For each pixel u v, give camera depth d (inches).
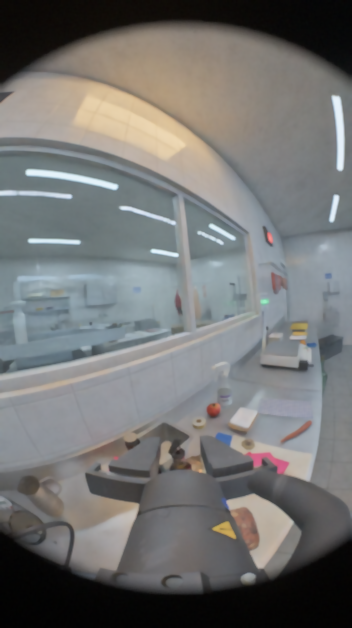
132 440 9.37
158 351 25.71
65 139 11.10
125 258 195.94
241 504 7.72
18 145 6.65
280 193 71.43
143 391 21.46
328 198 62.00
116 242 138.99
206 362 32.76
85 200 67.58
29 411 10.07
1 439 6.05
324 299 122.24
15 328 17.21
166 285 247.77
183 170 30.07
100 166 18.30
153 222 111.12
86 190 59.71
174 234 138.99
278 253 110.71
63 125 9.75
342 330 110.59
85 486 9.51
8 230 60.88
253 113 23.66
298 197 71.23
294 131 25.89
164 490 2.08
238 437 19.22
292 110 16.62
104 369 19.04
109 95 12.63
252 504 7.31
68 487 8.33
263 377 37.10
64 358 23.39
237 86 13.77
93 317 166.36
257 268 61.31
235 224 51.00
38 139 8.16
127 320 198.20
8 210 44.90
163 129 25.38
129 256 190.03
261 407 25.33
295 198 73.15
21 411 9.35
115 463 3.29
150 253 189.47
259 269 63.46
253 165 52.20
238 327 44.54
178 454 10.68
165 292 245.88
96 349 29.75
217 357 35.95
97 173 50.40
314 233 121.36
